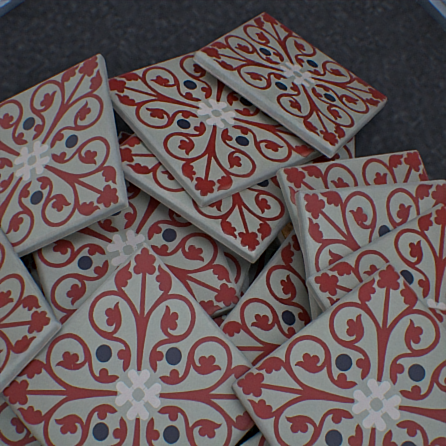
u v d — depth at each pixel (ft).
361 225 1.697
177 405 1.569
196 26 2.106
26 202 1.755
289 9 2.156
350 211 1.691
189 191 1.734
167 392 1.573
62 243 1.761
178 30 2.096
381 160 1.860
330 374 1.533
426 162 2.073
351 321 1.563
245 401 1.529
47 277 1.732
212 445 1.558
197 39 2.095
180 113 1.837
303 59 2.034
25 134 1.823
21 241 1.722
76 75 1.835
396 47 2.161
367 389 1.521
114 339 1.589
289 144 1.857
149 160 1.777
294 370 1.540
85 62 1.840
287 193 1.754
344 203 1.688
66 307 1.708
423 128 2.100
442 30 2.193
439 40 2.183
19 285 1.624
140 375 1.579
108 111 1.775
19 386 1.584
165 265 1.748
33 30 2.045
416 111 2.112
